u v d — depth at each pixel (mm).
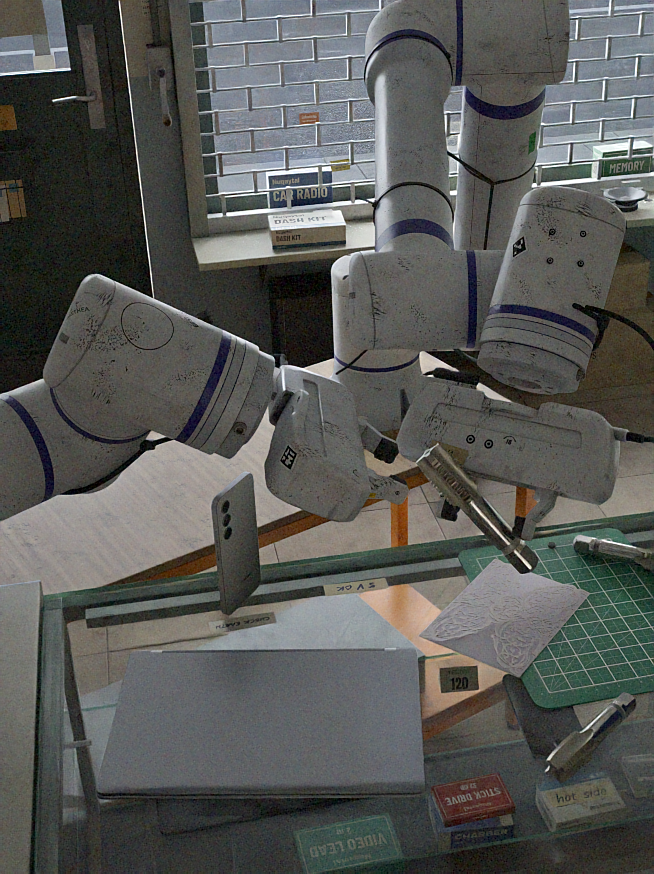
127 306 941
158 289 3774
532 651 1344
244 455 2124
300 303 3635
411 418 1109
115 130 3555
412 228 1247
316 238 3526
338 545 3202
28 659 1371
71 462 1016
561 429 1047
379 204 1320
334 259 3834
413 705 1256
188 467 2095
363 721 1238
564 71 1603
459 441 1082
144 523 1946
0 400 1007
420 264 1190
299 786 1163
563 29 1567
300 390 1015
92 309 926
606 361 3876
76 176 3614
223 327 3878
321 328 3689
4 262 3702
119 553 1875
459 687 1555
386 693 1273
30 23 3386
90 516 1970
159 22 3388
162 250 3714
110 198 3651
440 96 1487
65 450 1009
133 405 952
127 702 1275
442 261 1191
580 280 1054
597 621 1389
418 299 1180
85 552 1880
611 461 1027
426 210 1272
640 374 3919
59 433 1005
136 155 3603
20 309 3785
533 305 1050
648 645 1349
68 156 3581
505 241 1915
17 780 1208
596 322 1073
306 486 937
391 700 1263
